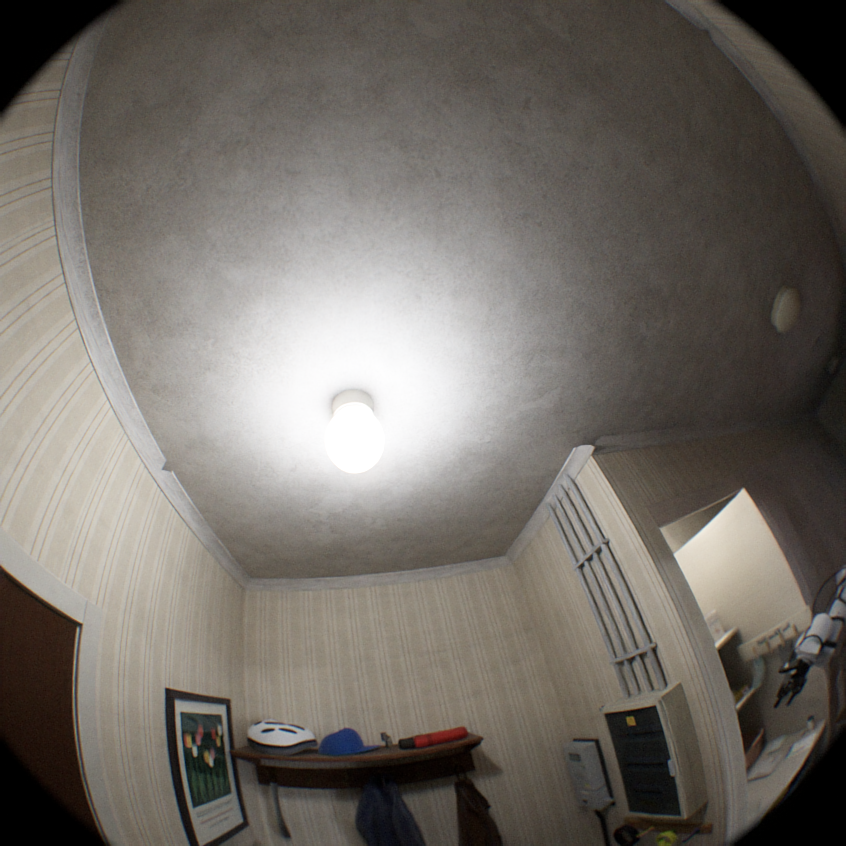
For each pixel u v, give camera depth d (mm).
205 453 746
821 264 528
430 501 1062
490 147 401
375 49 250
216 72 208
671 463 996
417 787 722
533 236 527
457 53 266
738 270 596
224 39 159
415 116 352
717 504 1739
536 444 959
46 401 313
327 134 351
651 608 666
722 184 407
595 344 731
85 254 330
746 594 807
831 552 586
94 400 467
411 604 1370
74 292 348
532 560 1363
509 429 888
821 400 1758
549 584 1212
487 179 444
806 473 1051
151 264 411
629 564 783
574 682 939
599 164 421
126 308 445
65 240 274
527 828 519
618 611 766
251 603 1253
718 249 549
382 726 932
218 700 693
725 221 485
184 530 853
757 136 246
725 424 1197
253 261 473
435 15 202
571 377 795
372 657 1163
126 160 255
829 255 474
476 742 751
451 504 1100
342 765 771
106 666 316
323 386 685
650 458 1005
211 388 625
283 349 605
